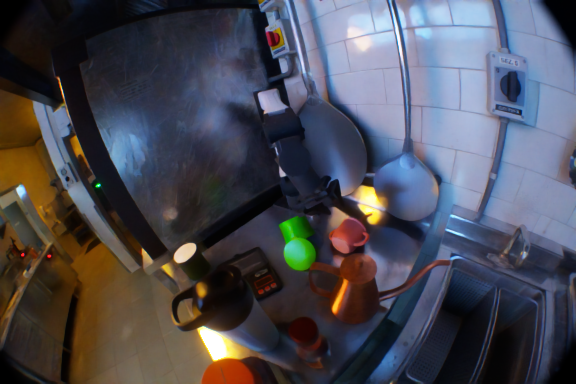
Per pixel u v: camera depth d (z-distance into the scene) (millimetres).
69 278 1415
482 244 309
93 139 345
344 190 623
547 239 149
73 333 915
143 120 436
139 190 486
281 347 303
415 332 235
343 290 296
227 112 610
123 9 534
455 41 196
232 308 201
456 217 360
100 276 1806
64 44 160
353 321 304
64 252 2109
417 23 233
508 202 251
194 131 557
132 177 461
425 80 308
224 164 665
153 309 1316
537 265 160
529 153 167
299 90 627
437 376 245
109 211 2317
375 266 275
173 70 440
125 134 411
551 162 118
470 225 331
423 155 416
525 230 172
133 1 490
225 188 695
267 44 607
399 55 266
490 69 151
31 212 1455
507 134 203
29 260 891
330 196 361
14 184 995
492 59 135
